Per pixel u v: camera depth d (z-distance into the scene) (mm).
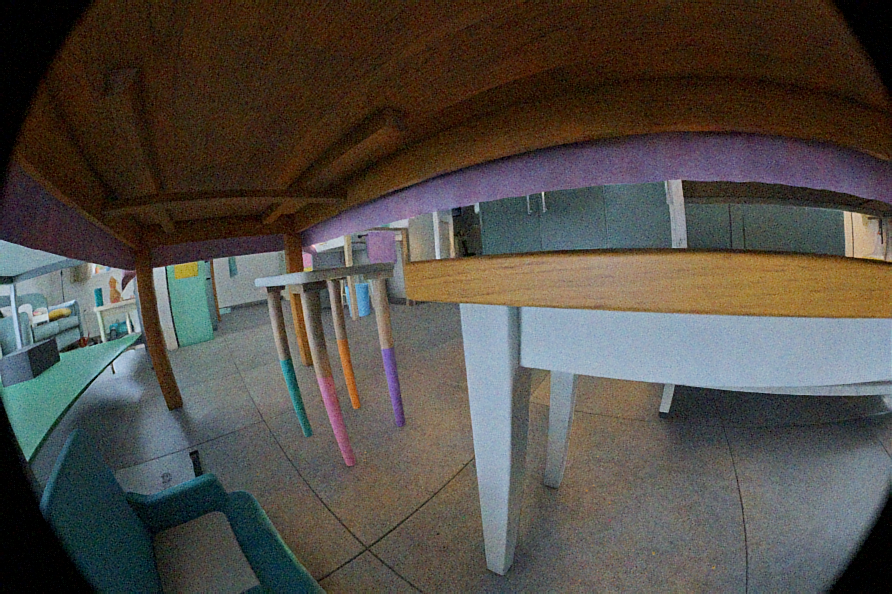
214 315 1925
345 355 747
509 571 254
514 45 240
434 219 2469
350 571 244
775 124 146
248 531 197
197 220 686
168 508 154
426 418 722
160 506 143
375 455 557
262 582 141
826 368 52
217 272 3117
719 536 169
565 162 442
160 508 141
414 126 467
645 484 360
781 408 343
